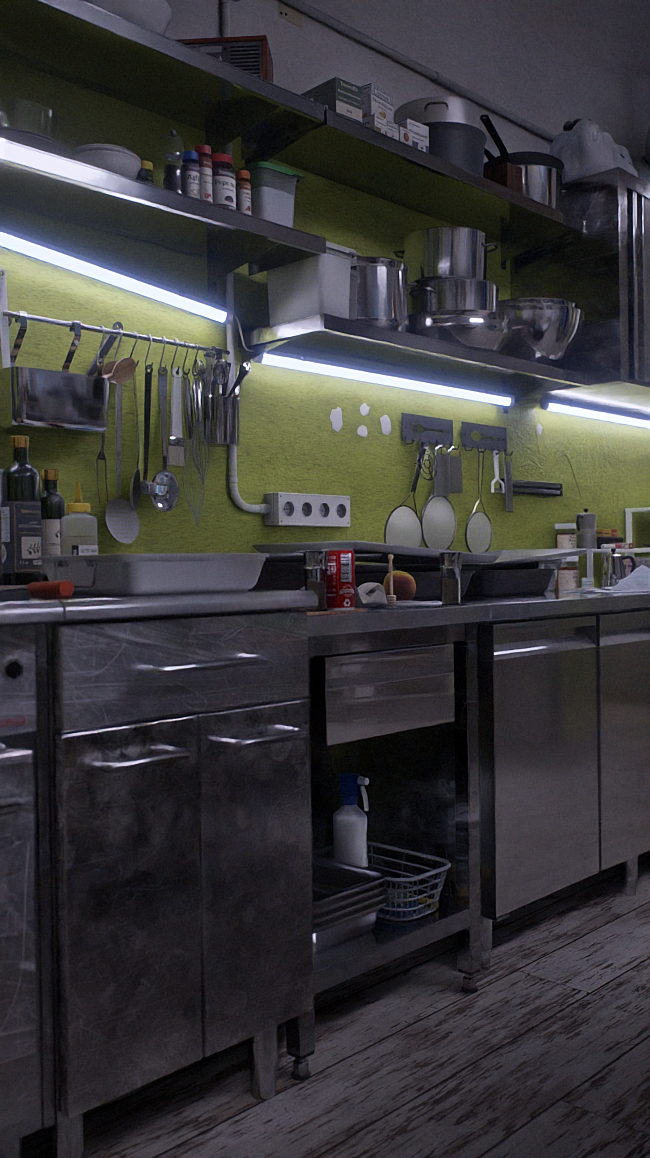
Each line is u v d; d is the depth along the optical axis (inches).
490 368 123.33
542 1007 87.46
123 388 93.90
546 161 124.39
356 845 91.12
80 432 87.27
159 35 82.19
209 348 98.49
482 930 95.50
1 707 56.76
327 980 77.35
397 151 103.01
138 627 62.12
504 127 137.19
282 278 100.38
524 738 95.38
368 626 79.42
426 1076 76.03
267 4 106.71
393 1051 79.99
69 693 58.72
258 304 105.72
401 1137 68.03
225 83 87.79
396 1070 77.00
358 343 108.17
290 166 109.01
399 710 83.44
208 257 100.63
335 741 78.09
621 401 143.63
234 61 92.10
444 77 126.29
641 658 111.52
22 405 82.09
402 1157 65.74
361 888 82.68
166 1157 66.12
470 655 90.11
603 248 128.45
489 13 134.81
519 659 94.82
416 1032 83.16
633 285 130.19
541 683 97.44
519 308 120.55
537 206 121.11
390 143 102.25
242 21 104.25
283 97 91.83
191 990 64.93
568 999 88.98
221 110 95.91
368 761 102.03
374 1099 72.89
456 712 90.67
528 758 95.84
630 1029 83.14
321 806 106.57
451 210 123.60
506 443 136.61
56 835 59.18
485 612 90.36
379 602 83.15
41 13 78.65
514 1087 74.26
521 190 121.05
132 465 94.58
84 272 88.66
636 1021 84.56
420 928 85.35
